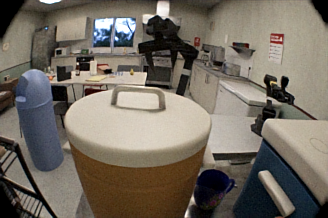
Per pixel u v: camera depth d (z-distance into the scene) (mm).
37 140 1231
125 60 4446
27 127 1140
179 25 3978
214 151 776
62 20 4127
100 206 244
